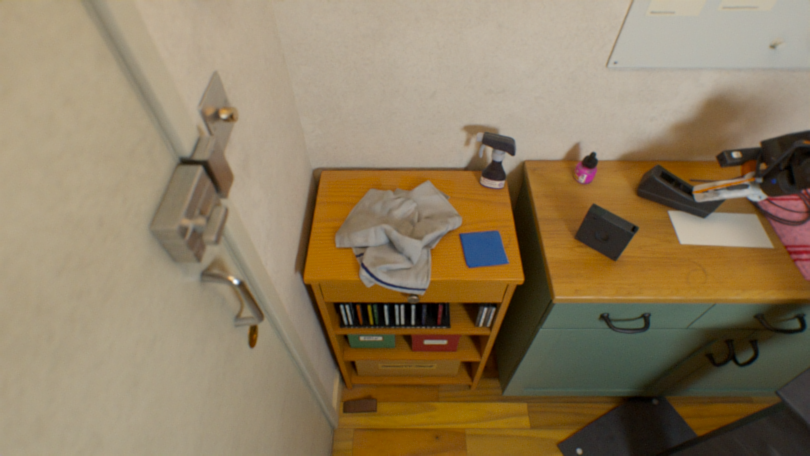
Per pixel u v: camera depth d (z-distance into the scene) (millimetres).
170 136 488
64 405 345
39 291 322
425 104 1051
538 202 1098
